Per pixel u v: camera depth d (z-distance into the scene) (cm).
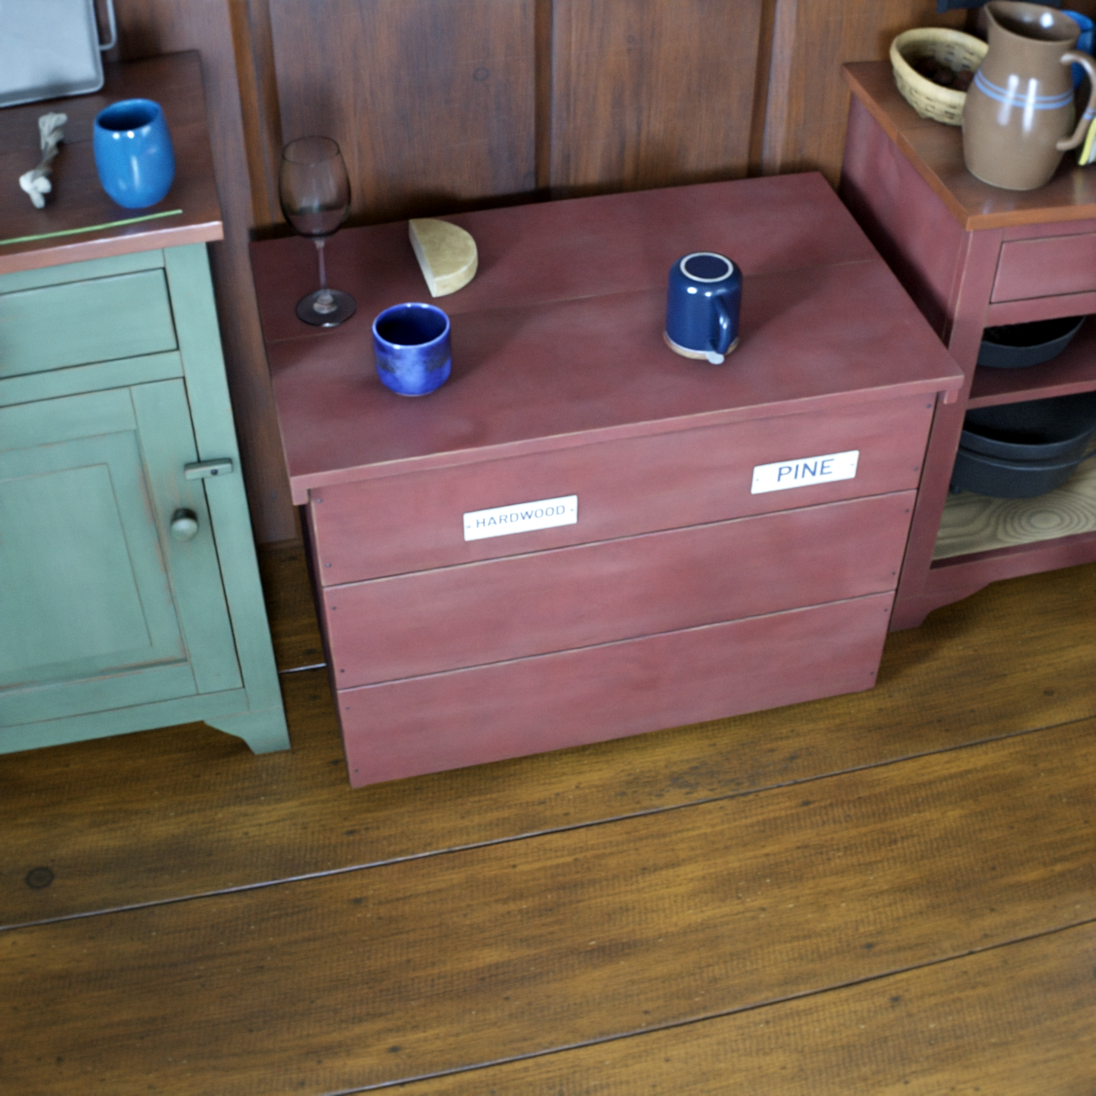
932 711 224.7
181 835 207.4
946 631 235.9
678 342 184.2
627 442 180.0
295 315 190.1
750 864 205.5
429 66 196.2
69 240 155.4
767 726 222.5
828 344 187.0
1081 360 218.0
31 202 160.9
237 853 205.5
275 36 188.0
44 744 205.8
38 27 175.8
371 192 206.8
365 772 208.4
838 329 189.2
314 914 199.0
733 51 205.3
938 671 230.1
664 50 202.8
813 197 211.0
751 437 184.3
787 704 221.0
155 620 196.2
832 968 194.2
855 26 206.9
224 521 187.5
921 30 206.7
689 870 204.8
